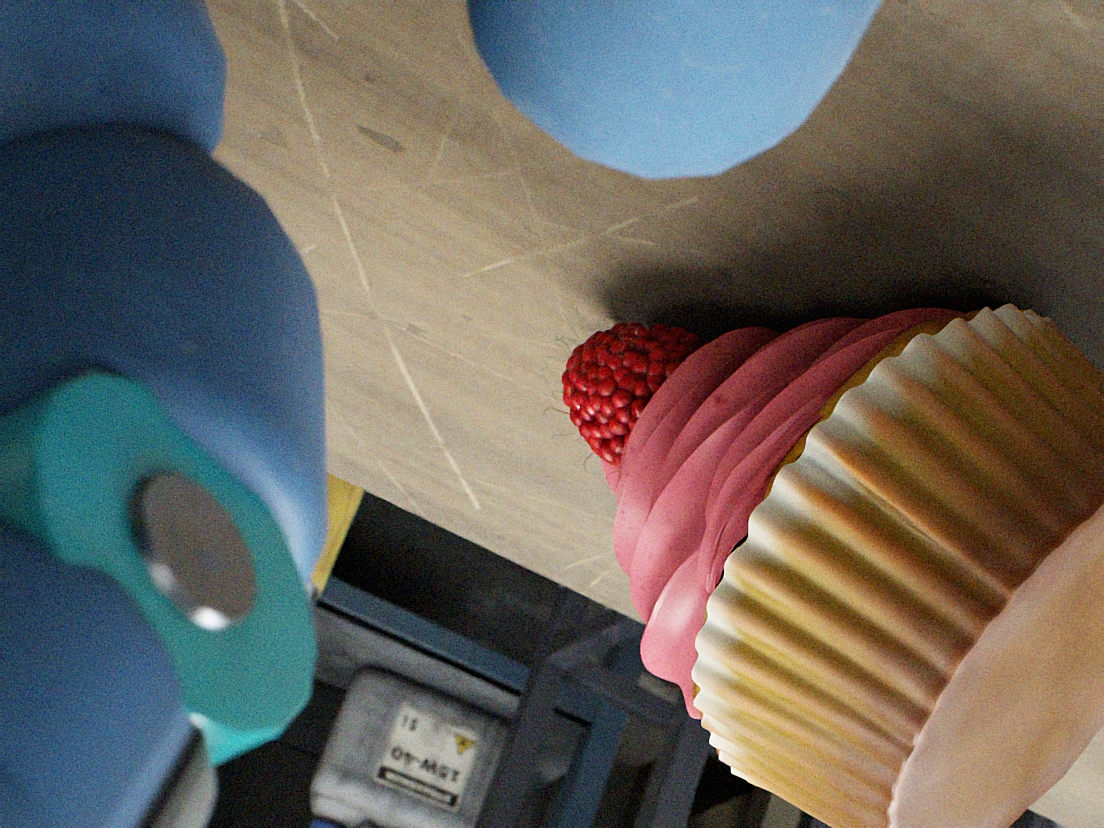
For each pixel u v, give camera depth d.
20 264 0.054
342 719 2.009
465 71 0.172
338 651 2.030
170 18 0.062
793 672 0.161
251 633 0.053
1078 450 0.154
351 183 0.196
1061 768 0.194
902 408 0.155
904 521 0.153
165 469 0.052
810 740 0.164
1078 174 0.160
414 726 2.023
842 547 0.155
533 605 2.249
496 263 0.202
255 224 0.061
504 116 0.176
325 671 2.117
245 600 0.053
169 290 0.055
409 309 0.218
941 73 0.153
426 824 2.003
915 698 0.153
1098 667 0.179
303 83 0.181
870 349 0.163
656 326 0.197
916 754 0.156
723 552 0.161
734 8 0.054
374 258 0.209
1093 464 0.153
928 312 0.172
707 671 0.167
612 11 0.055
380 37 0.171
